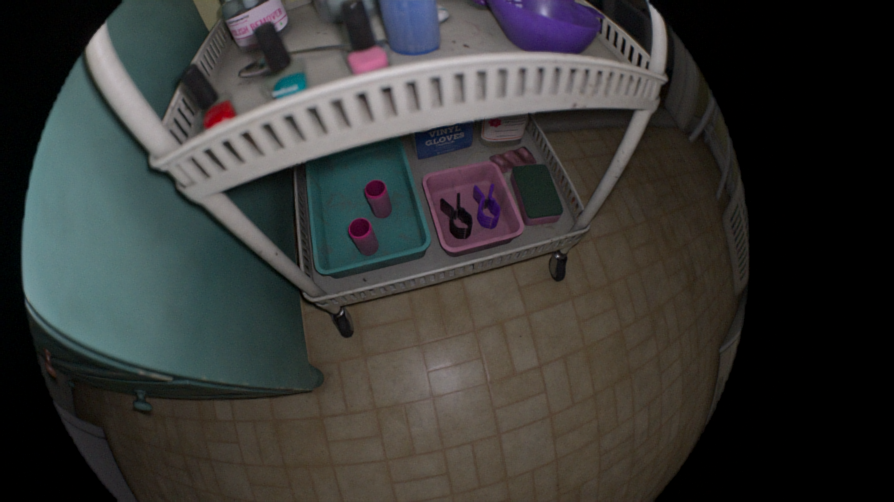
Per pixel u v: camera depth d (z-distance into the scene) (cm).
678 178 60.0
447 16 24.3
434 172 49.5
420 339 58.0
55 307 8.0
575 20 19.3
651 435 38.1
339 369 58.0
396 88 16.5
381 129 19.3
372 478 48.8
